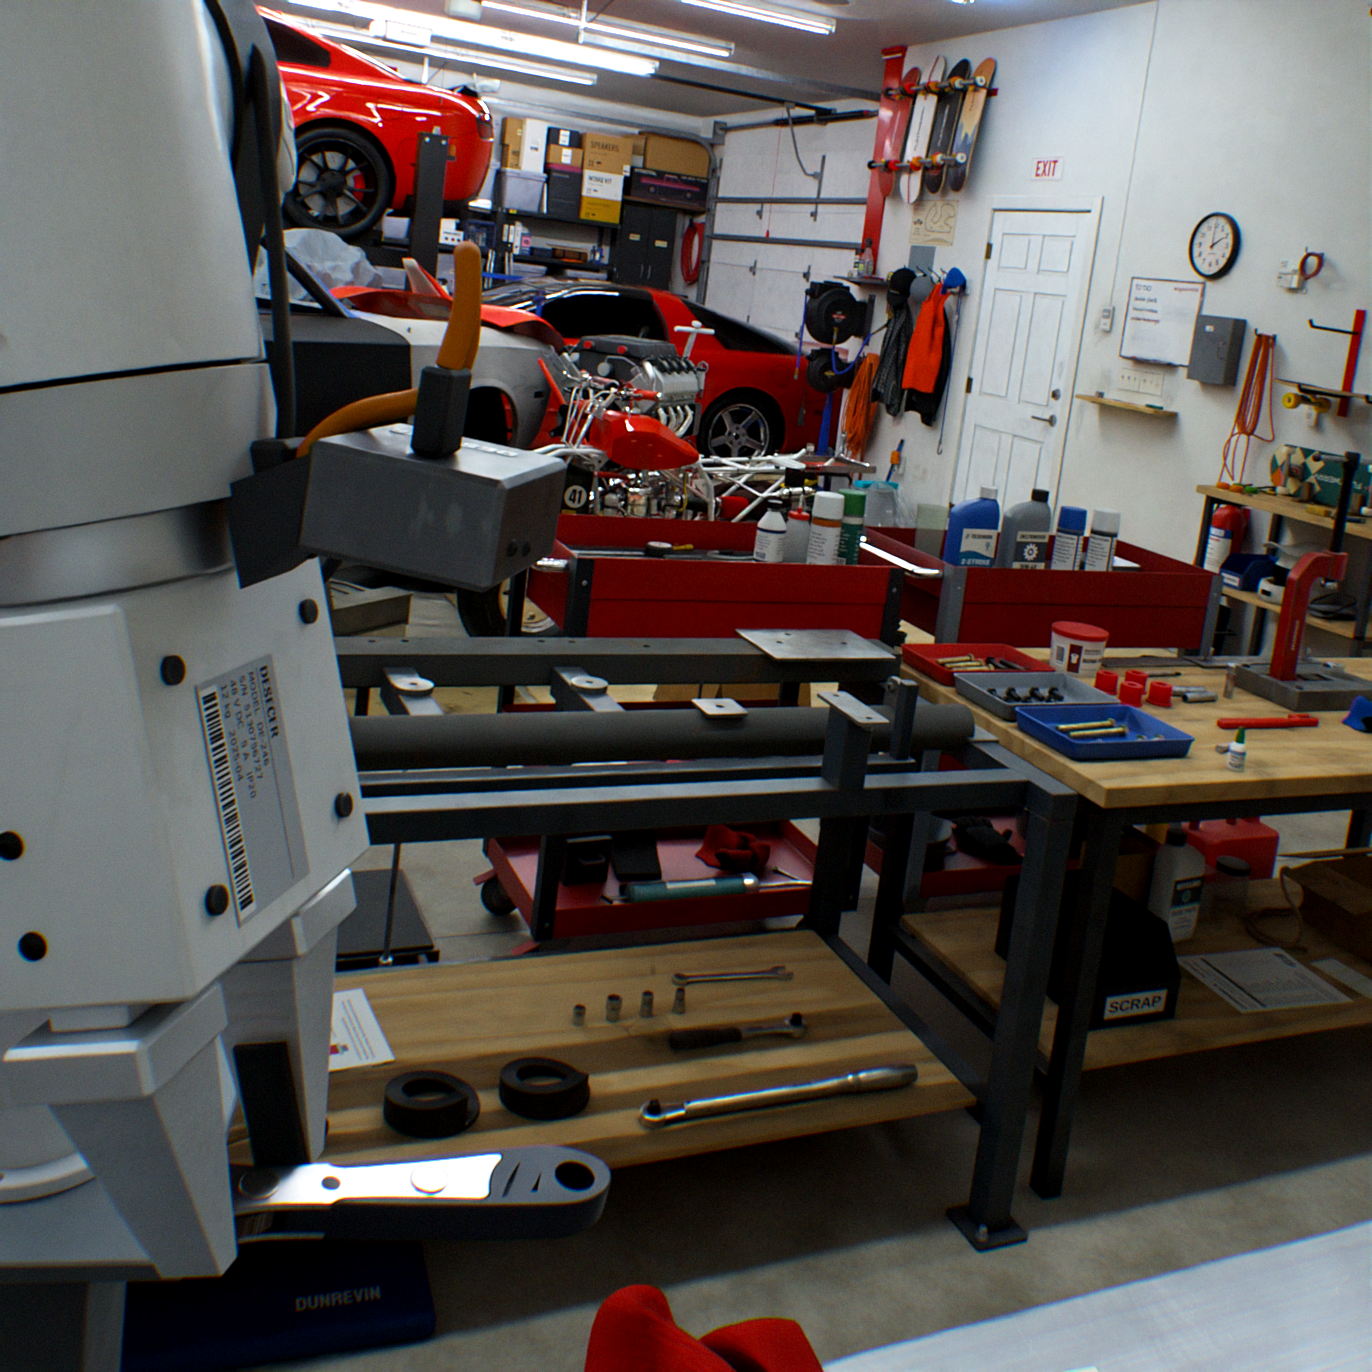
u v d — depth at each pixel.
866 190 11.431
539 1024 2.306
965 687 2.617
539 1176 0.359
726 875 3.012
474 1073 2.146
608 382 5.505
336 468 0.280
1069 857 3.517
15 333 0.271
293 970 0.337
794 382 10.311
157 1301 1.846
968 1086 2.313
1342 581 5.742
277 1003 0.339
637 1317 0.713
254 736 0.309
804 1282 2.095
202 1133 0.298
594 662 2.377
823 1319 2.024
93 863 0.277
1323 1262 0.873
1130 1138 2.580
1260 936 2.987
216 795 0.293
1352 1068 2.942
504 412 6.726
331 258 7.309
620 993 2.438
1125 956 2.720
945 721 2.334
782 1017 2.429
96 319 0.276
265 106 0.334
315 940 0.341
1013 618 3.164
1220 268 6.409
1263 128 6.270
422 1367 1.844
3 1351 0.783
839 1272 2.126
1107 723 2.520
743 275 13.507
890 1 7.788
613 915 2.822
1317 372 5.919
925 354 8.316
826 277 11.976
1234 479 6.311
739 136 13.905
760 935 2.724
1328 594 5.512
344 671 2.195
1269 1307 0.825
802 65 10.430
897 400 8.827
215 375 0.294
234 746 0.301
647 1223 2.179
